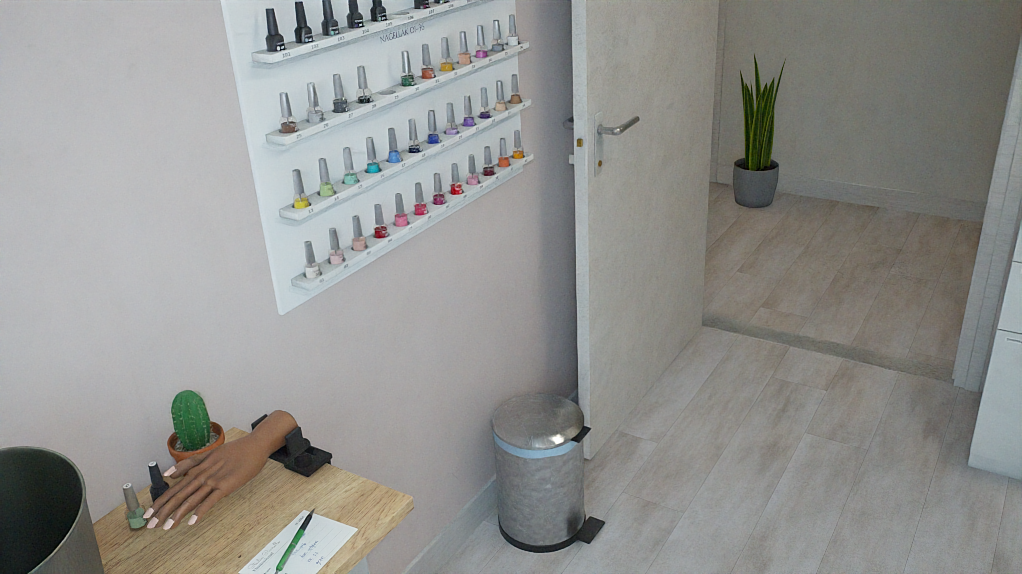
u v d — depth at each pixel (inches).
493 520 100.76
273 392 68.15
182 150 56.66
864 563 92.49
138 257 55.45
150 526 50.02
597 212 96.65
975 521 97.24
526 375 103.70
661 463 108.45
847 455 108.24
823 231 167.12
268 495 57.49
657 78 103.35
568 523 95.40
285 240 65.36
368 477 80.94
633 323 112.27
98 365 54.54
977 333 115.46
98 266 53.19
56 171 49.76
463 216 85.74
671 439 112.59
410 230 74.74
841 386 121.40
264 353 66.50
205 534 54.48
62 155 49.88
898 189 173.46
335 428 75.46
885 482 103.56
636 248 108.18
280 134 61.24
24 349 50.24
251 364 65.58
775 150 183.06
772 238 165.33
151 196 55.38
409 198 77.11
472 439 95.85
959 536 95.33
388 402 81.28
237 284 62.86
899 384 121.22
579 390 105.43
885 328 134.58
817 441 110.93
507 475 93.16
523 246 97.00
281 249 65.20
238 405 65.28
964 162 165.31
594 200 95.41
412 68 73.94
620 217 102.21
